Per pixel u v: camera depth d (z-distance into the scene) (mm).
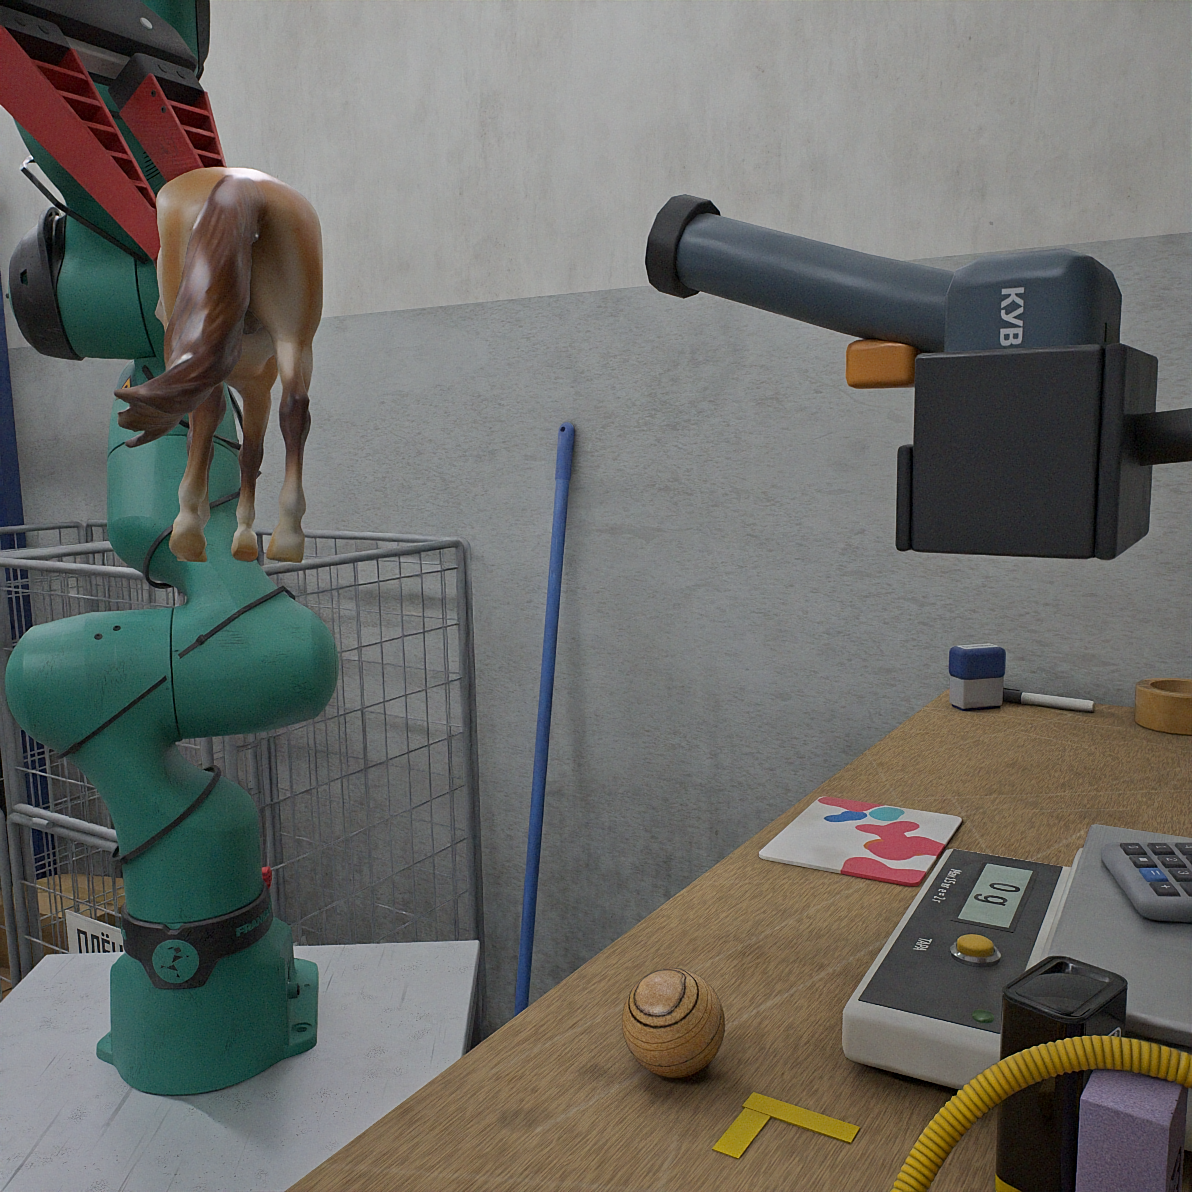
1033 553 332
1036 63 1438
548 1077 644
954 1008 625
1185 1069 451
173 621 884
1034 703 1464
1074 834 1007
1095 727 1356
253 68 2184
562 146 1833
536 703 2018
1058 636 1519
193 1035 900
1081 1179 453
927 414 343
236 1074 911
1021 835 1007
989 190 1489
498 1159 572
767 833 1023
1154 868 693
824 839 996
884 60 1540
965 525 341
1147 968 599
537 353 1915
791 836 1004
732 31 1651
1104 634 1487
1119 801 1091
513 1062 660
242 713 889
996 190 1485
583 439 1888
